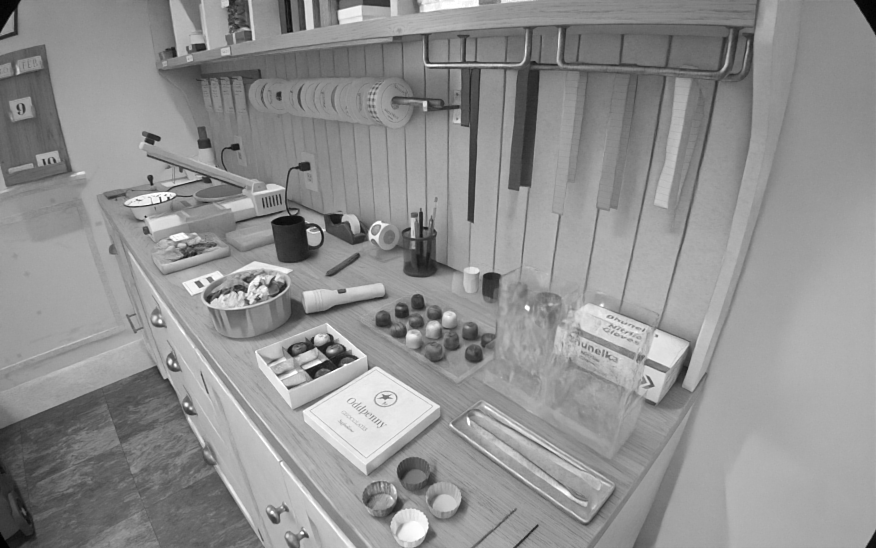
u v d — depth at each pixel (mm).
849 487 550
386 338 771
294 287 950
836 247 499
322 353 692
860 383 514
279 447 564
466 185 919
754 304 598
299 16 893
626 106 582
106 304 1898
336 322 820
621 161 614
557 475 505
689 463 754
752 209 502
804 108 478
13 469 1470
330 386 642
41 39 1379
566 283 815
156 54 1694
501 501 479
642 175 648
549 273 836
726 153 553
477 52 789
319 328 748
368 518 459
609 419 591
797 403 588
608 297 760
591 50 639
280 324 806
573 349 684
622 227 699
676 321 681
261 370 689
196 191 1714
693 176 594
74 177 1637
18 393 1697
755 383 628
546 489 487
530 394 639
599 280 762
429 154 970
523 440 547
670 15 387
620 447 545
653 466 607
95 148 1671
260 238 1154
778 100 433
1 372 1625
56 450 1597
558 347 705
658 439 555
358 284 962
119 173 1771
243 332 766
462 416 591
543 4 476
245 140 1703
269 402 623
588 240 752
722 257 600
